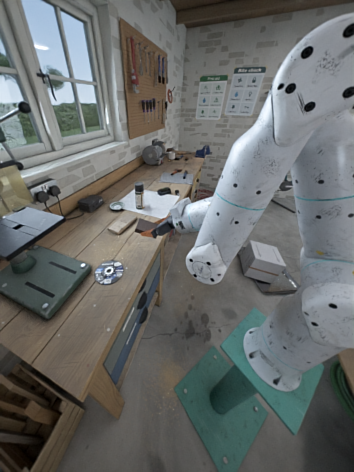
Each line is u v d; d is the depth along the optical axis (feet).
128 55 4.124
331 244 1.023
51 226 1.593
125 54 4.012
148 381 3.402
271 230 7.443
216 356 3.698
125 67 4.111
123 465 2.611
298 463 2.616
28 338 1.573
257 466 2.596
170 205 3.631
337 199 0.913
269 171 0.867
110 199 3.884
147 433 2.864
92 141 4.040
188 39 7.943
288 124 0.724
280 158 0.827
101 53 3.743
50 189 2.803
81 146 3.752
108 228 2.876
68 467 2.599
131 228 2.966
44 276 2.013
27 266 2.071
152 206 3.600
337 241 0.997
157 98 6.198
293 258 6.087
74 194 3.407
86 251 2.505
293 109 0.693
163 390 3.294
